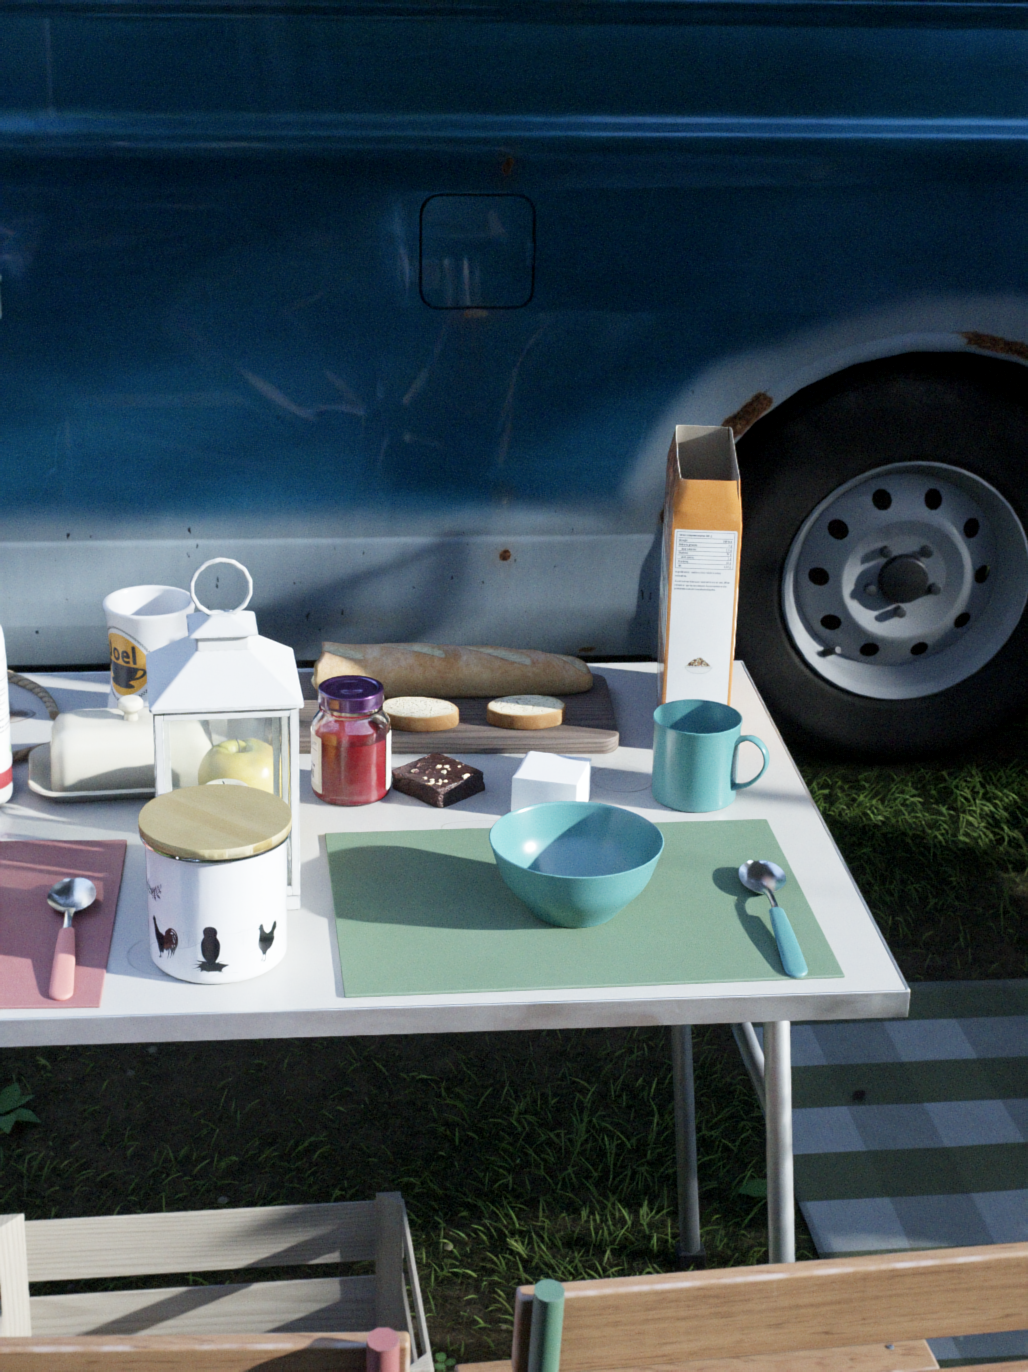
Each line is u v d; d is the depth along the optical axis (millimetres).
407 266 3591
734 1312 1439
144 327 3589
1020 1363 1516
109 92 3459
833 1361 1917
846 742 4017
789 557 3888
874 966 1996
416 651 2435
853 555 3923
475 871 2129
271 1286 2601
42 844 2156
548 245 3602
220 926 1918
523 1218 2865
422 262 3592
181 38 3451
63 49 3437
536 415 3700
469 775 2268
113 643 2375
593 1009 1936
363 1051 3199
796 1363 1913
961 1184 2946
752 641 3930
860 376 3873
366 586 3789
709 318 3667
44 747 2316
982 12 3556
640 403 3710
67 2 3417
